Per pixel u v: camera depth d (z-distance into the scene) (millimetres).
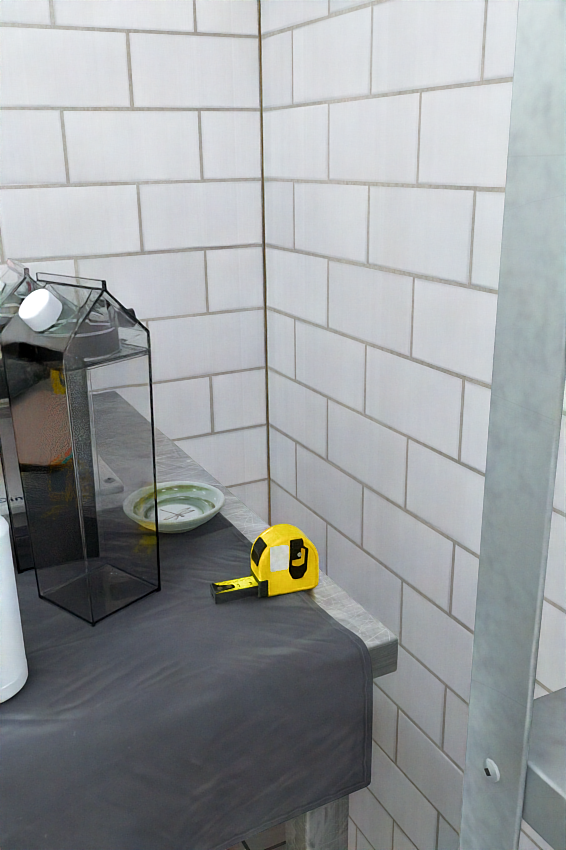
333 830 656
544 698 370
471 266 853
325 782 592
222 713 533
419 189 910
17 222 1113
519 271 287
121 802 508
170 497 809
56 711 518
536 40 264
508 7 749
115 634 600
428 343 940
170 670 559
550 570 816
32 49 1062
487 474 320
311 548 645
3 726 504
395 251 970
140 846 519
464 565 944
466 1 797
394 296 986
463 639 968
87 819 500
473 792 363
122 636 597
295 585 649
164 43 1134
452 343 900
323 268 1130
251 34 1185
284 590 647
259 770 559
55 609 634
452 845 1063
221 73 1181
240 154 1228
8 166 1088
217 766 541
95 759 497
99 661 569
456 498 938
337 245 1087
